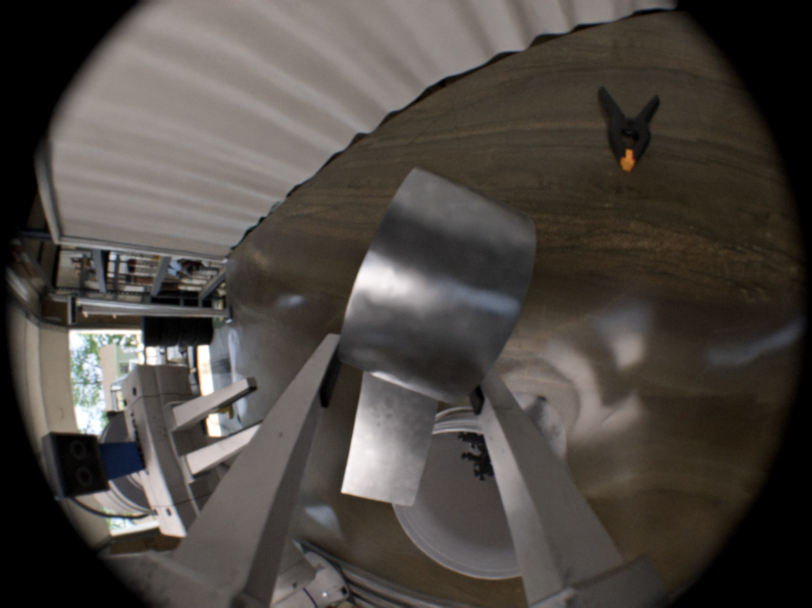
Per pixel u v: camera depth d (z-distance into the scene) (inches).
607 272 12.50
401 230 2.44
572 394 13.22
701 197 9.09
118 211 20.50
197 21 7.78
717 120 7.54
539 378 14.35
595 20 10.84
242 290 35.47
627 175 11.64
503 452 2.17
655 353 10.78
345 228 23.54
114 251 53.29
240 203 28.56
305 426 2.22
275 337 29.49
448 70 17.55
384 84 17.82
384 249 2.42
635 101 10.72
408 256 2.42
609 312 12.39
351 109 19.51
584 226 13.22
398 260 2.42
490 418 2.60
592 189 12.88
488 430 2.60
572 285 13.59
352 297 2.50
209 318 113.91
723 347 8.37
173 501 4.19
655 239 10.92
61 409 54.31
